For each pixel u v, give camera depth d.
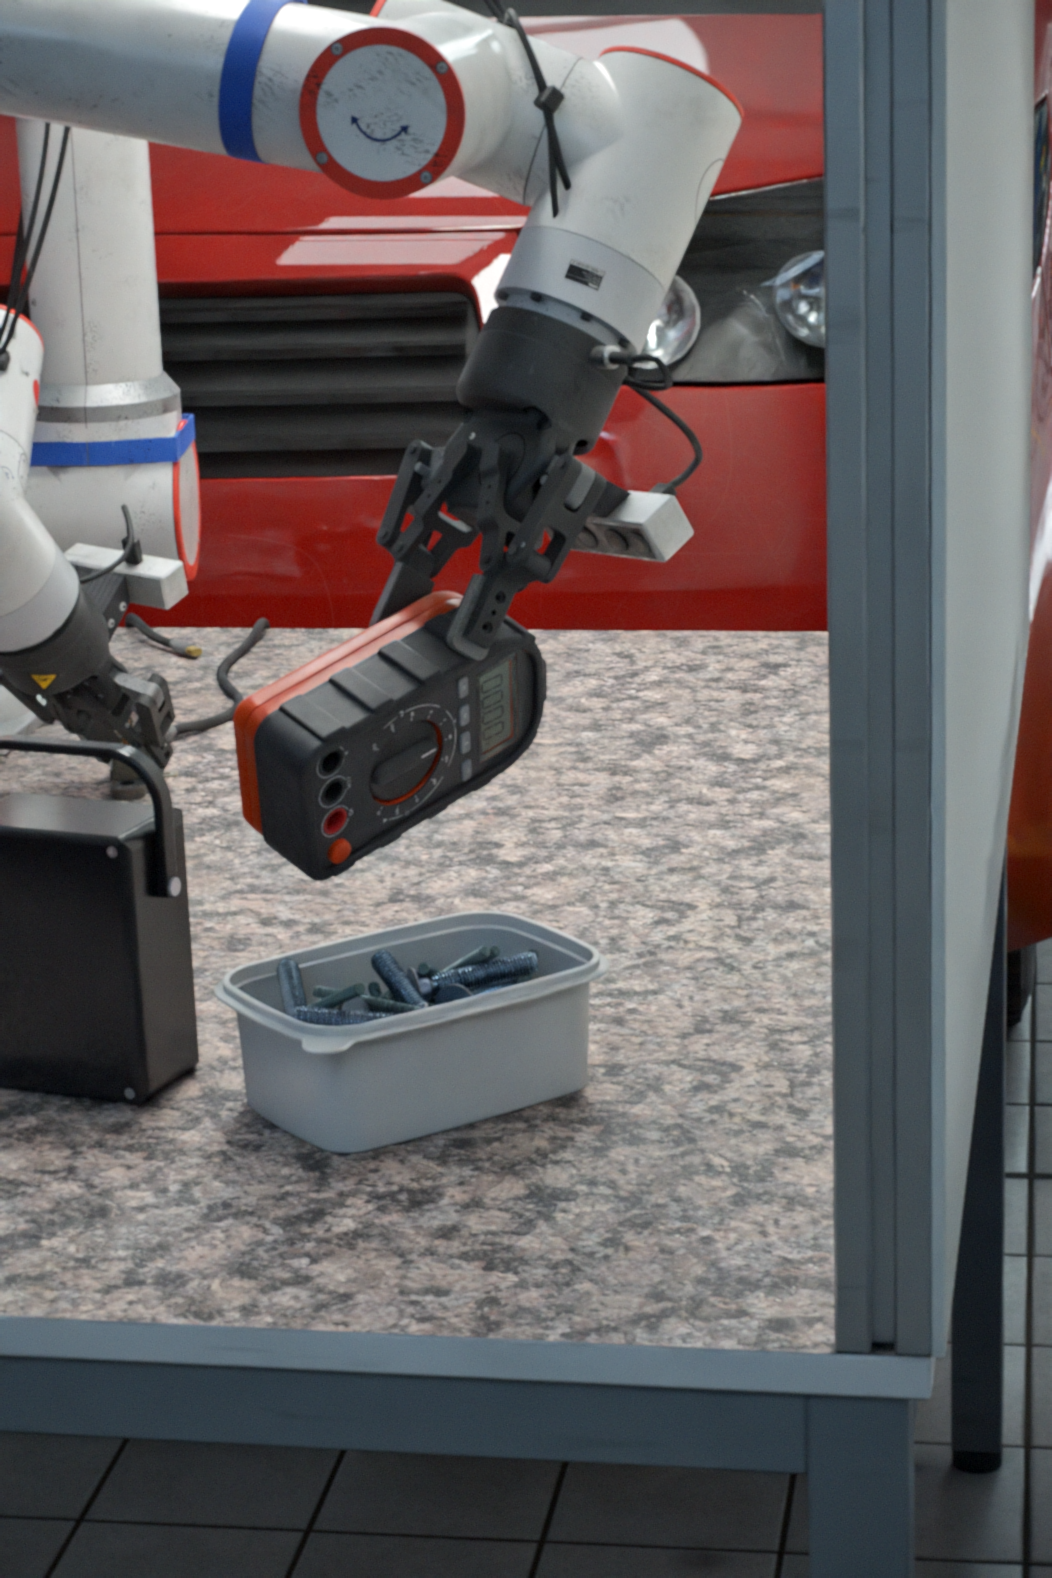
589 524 1.640
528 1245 1.460
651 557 1.619
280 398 2.878
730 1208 1.493
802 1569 2.577
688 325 2.904
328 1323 1.389
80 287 2.268
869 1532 1.375
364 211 2.917
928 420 1.231
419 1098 1.582
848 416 1.236
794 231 2.987
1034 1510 2.656
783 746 2.266
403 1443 1.403
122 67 1.522
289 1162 1.564
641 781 2.192
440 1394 1.393
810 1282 1.412
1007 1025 3.648
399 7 1.606
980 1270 2.667
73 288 2.269
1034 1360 2.920
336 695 1.552
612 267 1.580
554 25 3.189
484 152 1.578
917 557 1.246
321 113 1.503
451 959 1.708
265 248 2.899
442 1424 1.397
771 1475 2.729
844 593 1.255
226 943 1.889
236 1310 1.405
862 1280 1.333
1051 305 3.183
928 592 1.250
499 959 1.650
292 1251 1.463
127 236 2.271
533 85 1.594
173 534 2.302
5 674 2.117
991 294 1.663
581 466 1.547
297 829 1.552
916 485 1.238
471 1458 2.777
